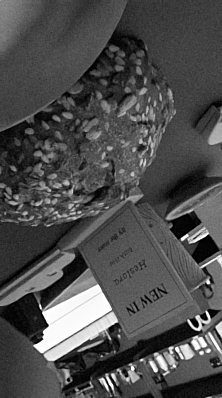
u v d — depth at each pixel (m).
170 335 2.919
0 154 0.150
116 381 3.308
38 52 0.112
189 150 0.340
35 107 0.113
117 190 0.184
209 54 0.202
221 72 0.230
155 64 0.181
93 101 0.139
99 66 0.135
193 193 0.423
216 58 0.210
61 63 0.110
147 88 0.158
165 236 0.401
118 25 0.143
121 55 0.139
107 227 0.348
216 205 1.846
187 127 0.284
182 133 0.289
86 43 0.105
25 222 0.182
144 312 0.331
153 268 0.321
